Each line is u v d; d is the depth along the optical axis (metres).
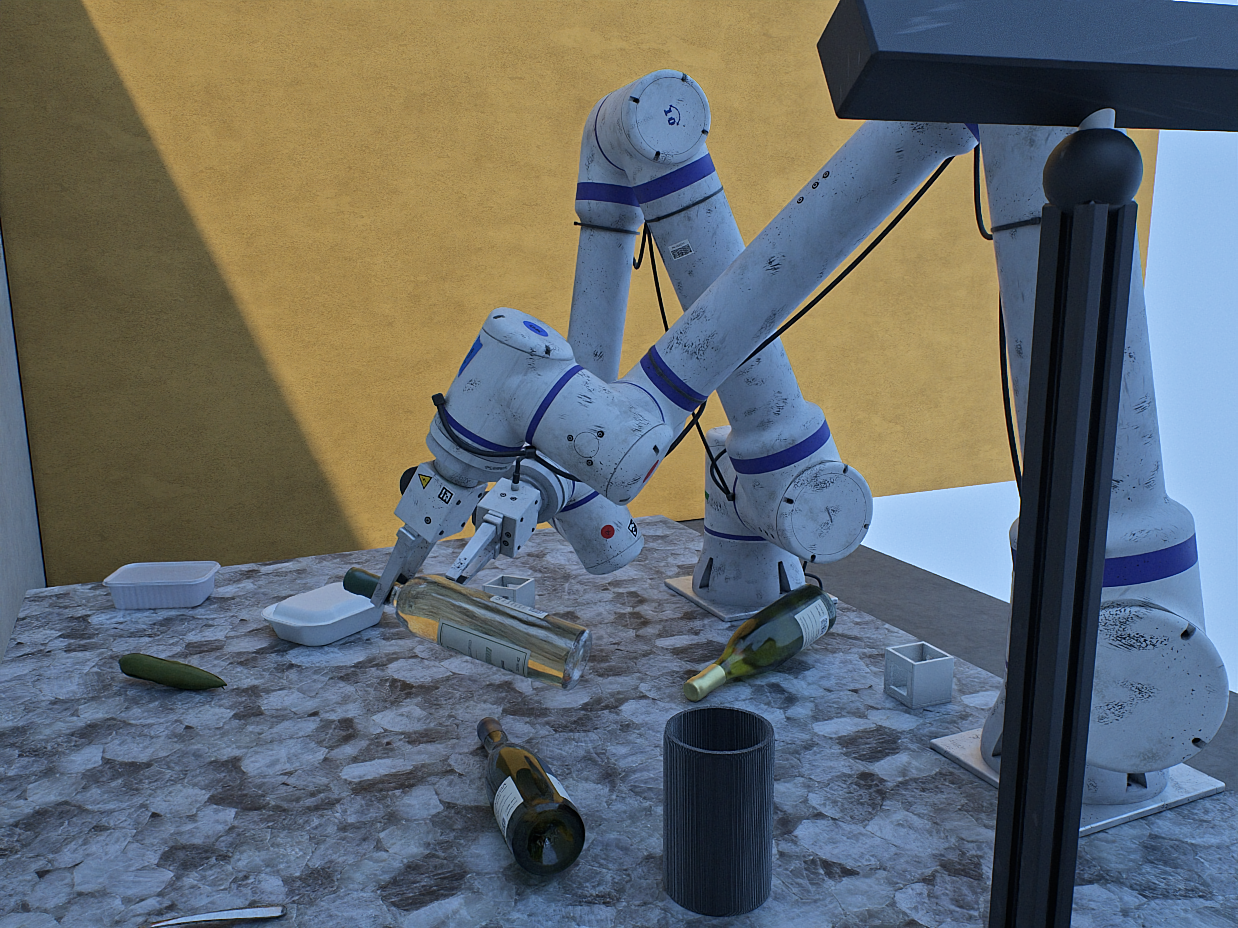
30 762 1.235
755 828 0.927
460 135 4.889
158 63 4.328
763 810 0.929
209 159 4.473
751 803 0.918
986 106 0.295
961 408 6.452
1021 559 0.340
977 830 1.074
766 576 1.741
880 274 6.014
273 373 4.745
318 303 4.768
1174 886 0.976
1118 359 0.319
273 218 4.622
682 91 1.356
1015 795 0.354
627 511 1.513
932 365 6.295
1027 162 0.869
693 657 1.547
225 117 4.468
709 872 0.927
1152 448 0.901
